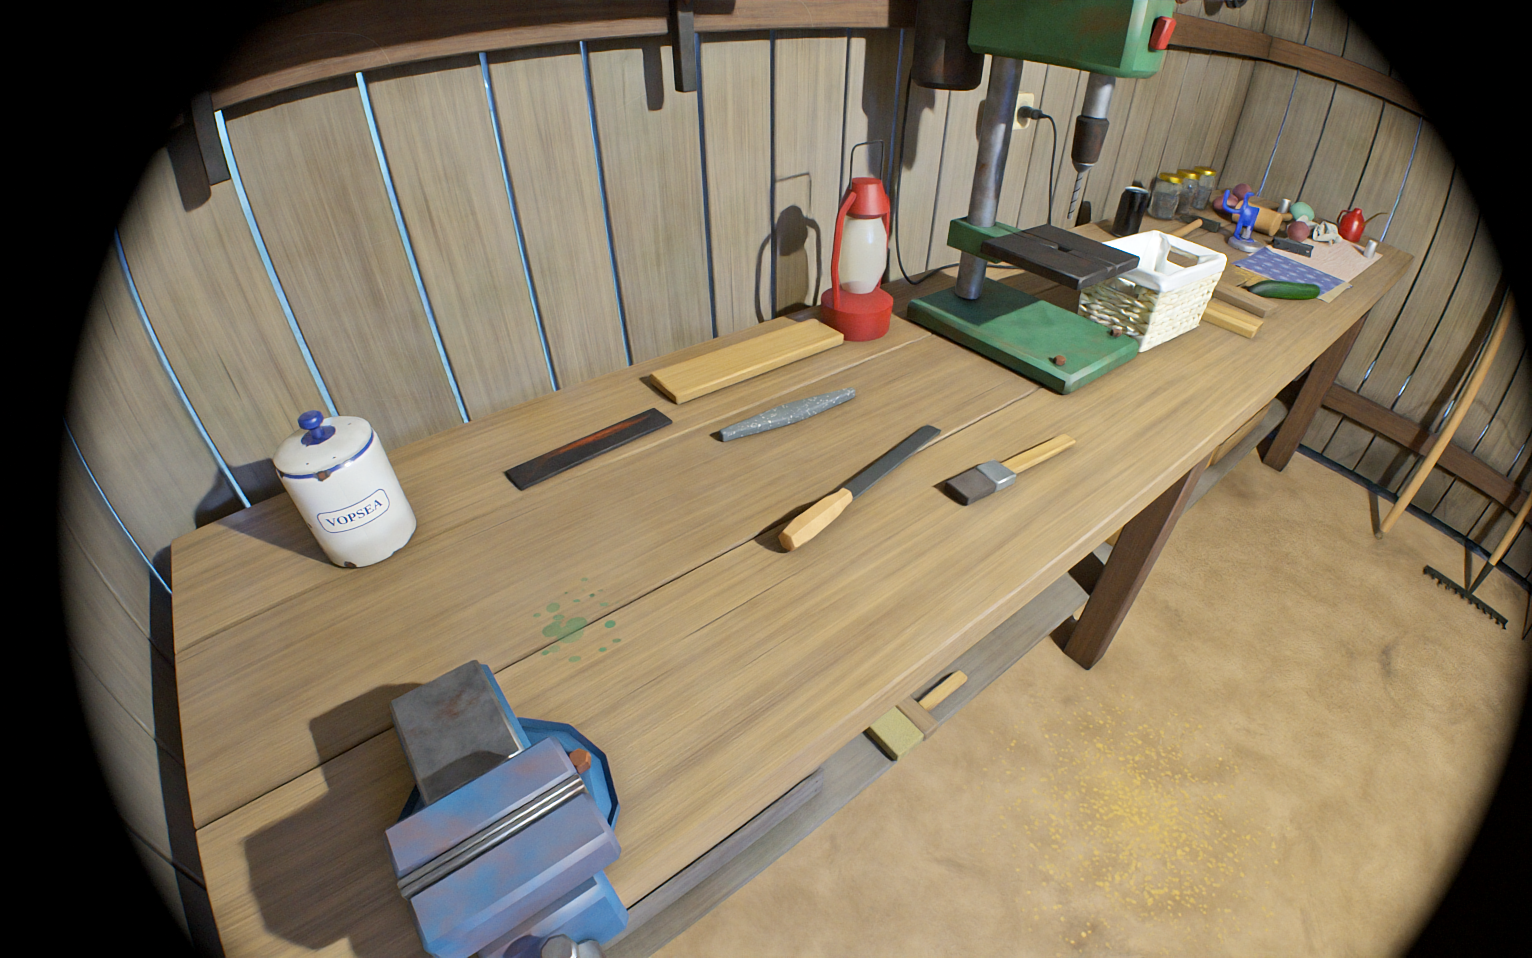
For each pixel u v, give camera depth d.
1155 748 1.449
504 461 0.811
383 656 0.582
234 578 0.647
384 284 0.767
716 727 0.541
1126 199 1.493
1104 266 0.916
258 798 0.469
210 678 0.550
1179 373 1.030
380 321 0.788
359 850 0.448
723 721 0.545
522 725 0.525
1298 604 1.787
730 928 1.161
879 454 0.838
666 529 0.723
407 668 0.574
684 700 0.560
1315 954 1.086
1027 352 0.987
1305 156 1.919
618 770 0.510
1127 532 1.353
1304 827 1.290
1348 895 1.167
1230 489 2.188
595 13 0.703
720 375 0.946
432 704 0.447
